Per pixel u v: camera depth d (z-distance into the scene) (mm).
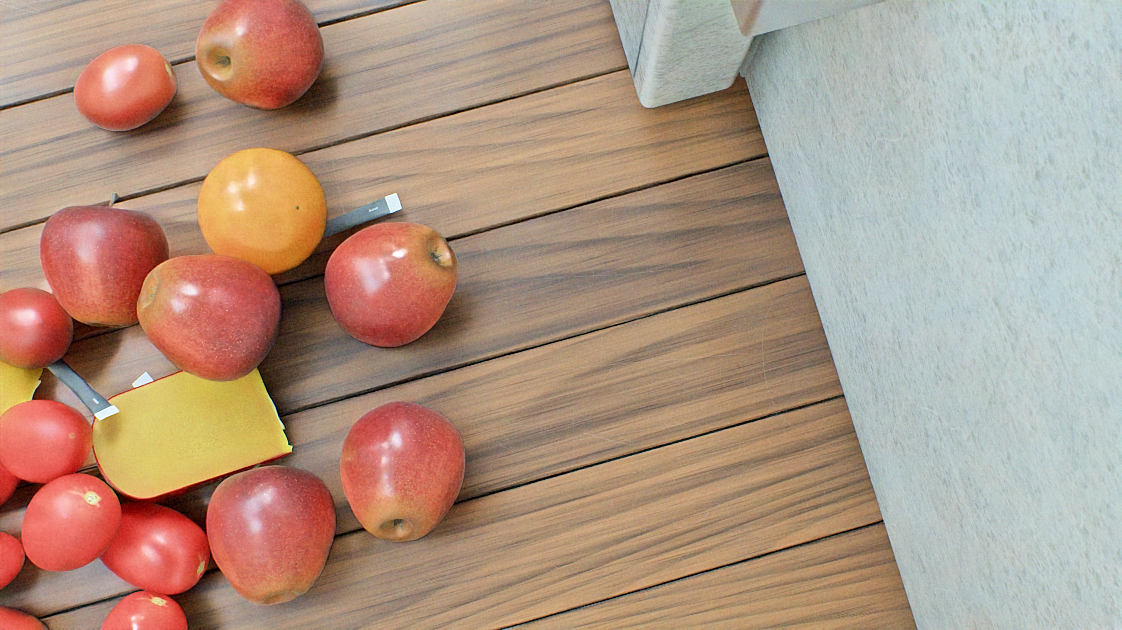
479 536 707
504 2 761
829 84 587
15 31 756
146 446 665
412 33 757
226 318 633
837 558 706
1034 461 463
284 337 726
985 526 536
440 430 660
